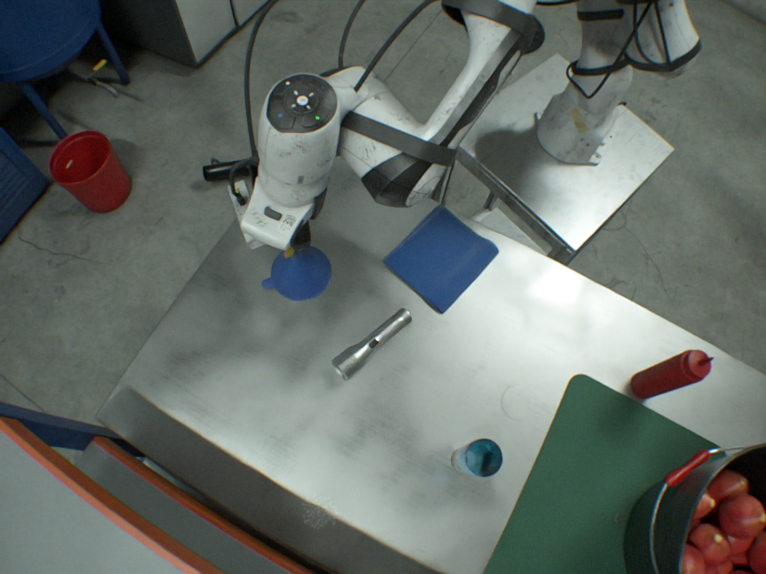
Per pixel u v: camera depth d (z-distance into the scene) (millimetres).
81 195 1705
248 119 525
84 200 1745
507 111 1058
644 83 2345
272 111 447
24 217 1829
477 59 455
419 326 870
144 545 471
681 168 2141
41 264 1755
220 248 903
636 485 778
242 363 824
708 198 2087
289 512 737
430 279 895
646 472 787
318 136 453
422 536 736
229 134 2038
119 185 1801
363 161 516
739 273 1944
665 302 1864
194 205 1895
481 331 874
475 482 773
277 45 2263
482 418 814
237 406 795
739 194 2115
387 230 940
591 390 839
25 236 1796
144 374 804
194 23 1933
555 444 800
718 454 804
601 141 955
